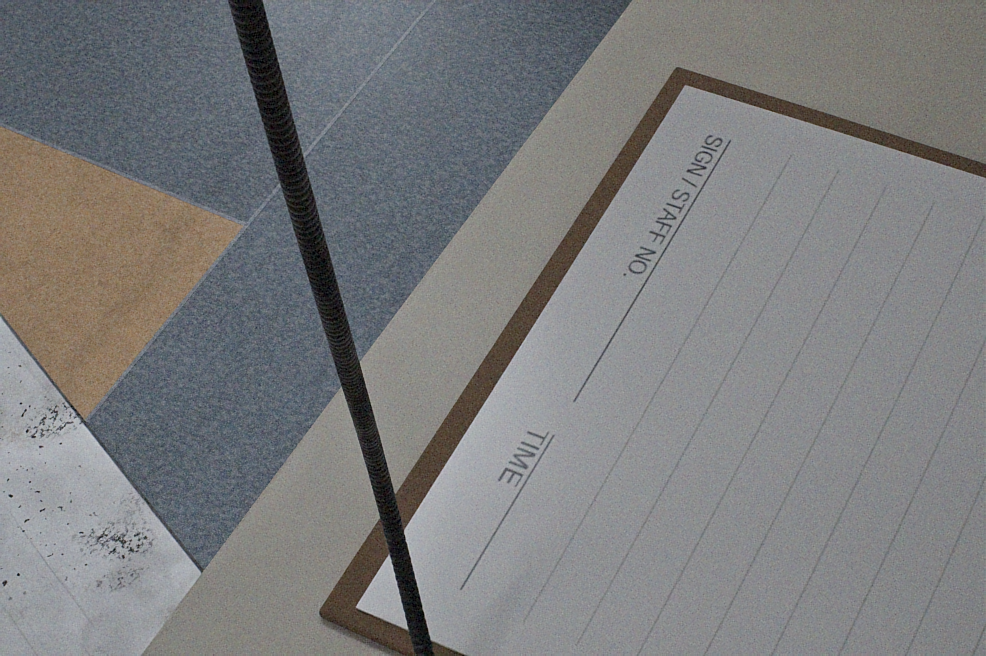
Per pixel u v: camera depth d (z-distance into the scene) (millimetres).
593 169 633
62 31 2038
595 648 522
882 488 544
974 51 650
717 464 554
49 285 1823
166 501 1662
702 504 547
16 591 663
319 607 543
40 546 674
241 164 1894
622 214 614
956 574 525
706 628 523
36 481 691
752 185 616
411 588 507
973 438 551
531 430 567
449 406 581
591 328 588
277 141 327
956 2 665
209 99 1953
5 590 664
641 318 588
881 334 576
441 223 1823
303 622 541
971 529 533
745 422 562
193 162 1902
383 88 1939
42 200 1891
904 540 533
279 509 564
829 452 553
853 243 598
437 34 1978
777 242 601
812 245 599
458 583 539
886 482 545
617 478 555
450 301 605
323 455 574
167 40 2013
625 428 565
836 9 668
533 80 1926
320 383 1723
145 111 1952
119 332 1780
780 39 661
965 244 594
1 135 1952
